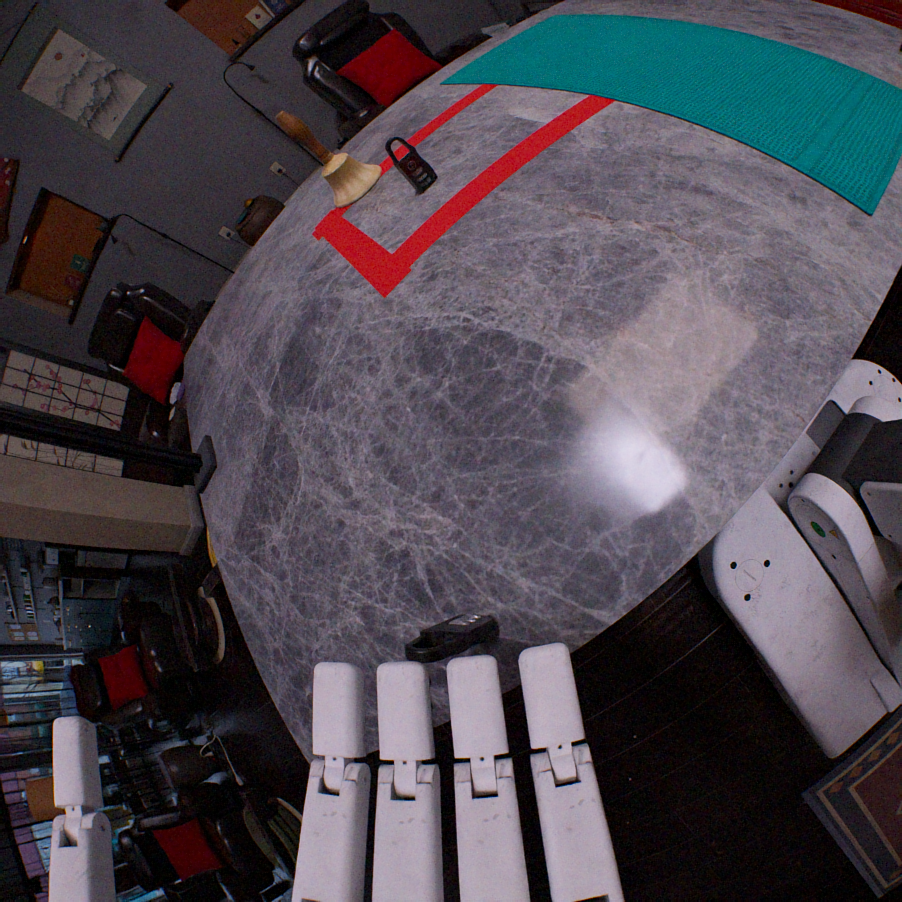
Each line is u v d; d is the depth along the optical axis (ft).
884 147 0.294
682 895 1.324
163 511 5.286
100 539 4.221
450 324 0.889
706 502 0.558
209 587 4.268
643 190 0.696
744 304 0.559
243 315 1.520
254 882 3.117
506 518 0.737
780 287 0.516
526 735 2.677
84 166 2.865
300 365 1.161
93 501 3.992
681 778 1.906
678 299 0.633
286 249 1.459
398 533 0.851
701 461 0.575
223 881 2.843
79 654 10.683
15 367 3.424
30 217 2.646
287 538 1.043
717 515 0.544
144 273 5.517
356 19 2.793
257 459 1.194
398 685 0.273
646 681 2.342
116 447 0.987
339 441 0.996
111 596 9.194
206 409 1.527
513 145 0.926
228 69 3.323
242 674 4.755
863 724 0.694
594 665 2.581
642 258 0.681
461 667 0.281
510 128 0.953
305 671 0.930
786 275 0.508
